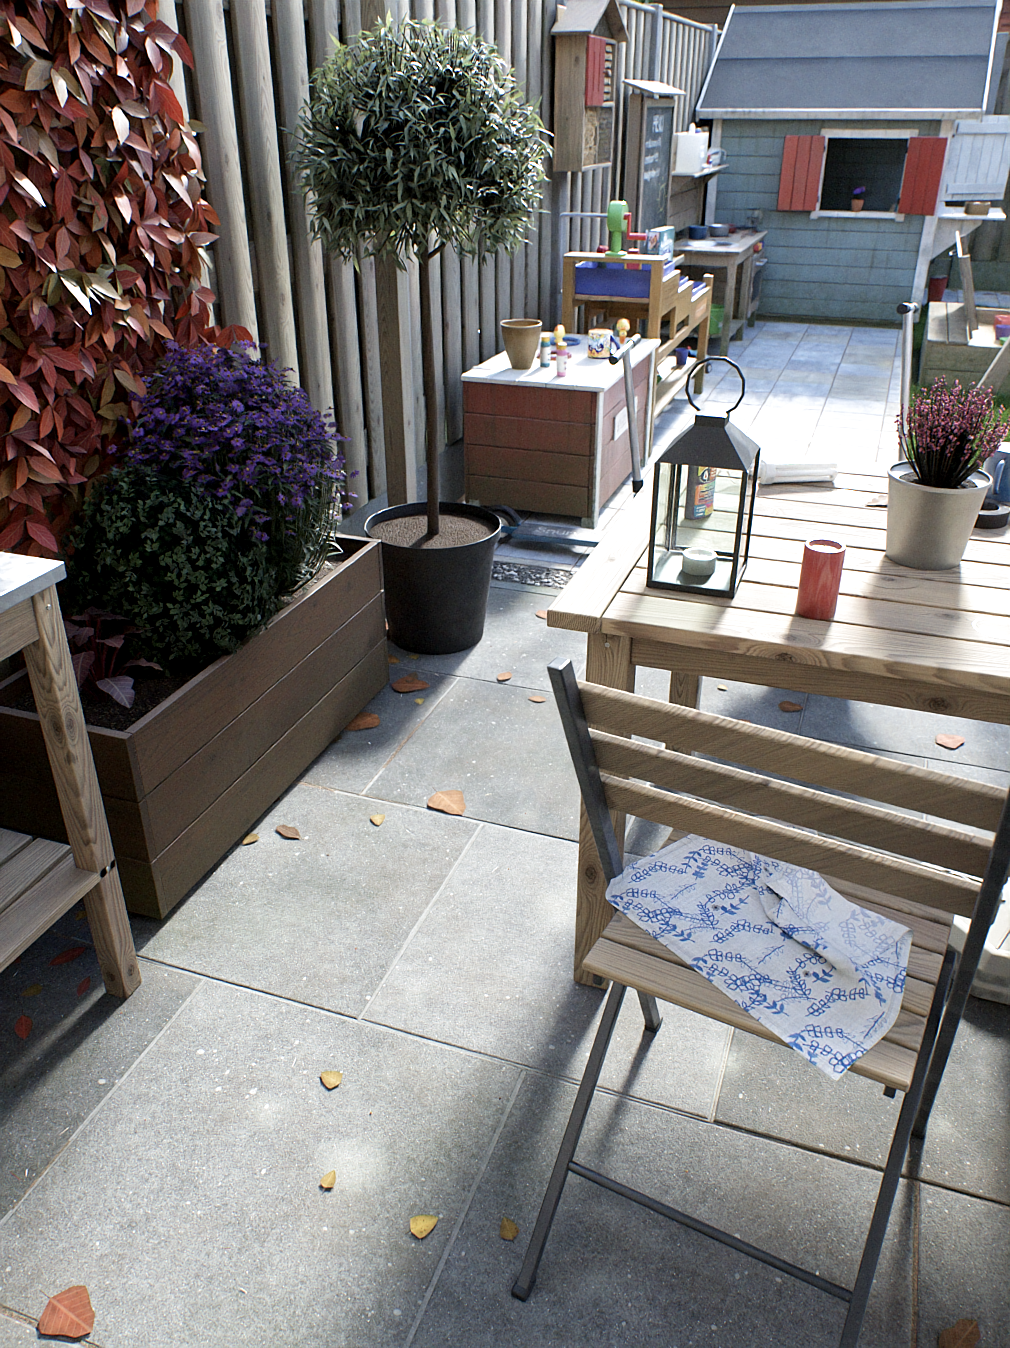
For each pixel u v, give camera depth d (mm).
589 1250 1441
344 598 2493
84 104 1892
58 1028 1788
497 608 3278
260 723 2221
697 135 6747
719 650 1444
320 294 2950
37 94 1794
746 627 1452
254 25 2477
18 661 2117
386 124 2265
